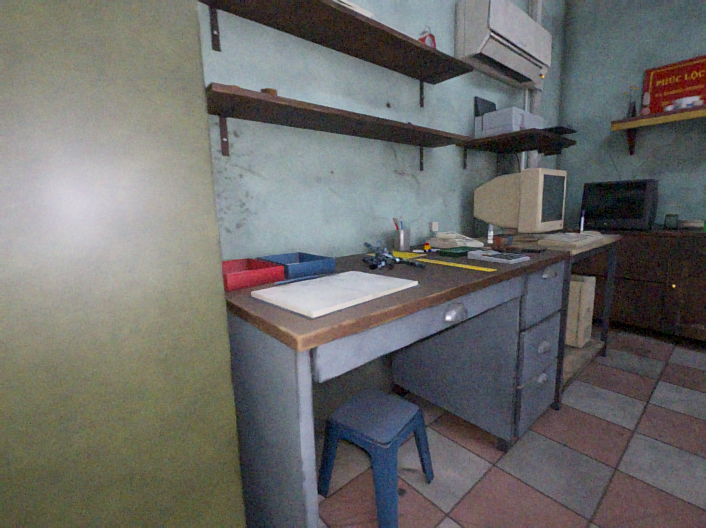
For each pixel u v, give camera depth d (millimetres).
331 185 1345
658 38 2297
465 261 1196
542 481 1143
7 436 471
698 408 1513
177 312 600
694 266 2022
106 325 533
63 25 465
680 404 1546
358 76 1377
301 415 594
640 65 2384
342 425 1046
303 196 1266
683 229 2254
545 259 1196
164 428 606
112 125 512
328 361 598
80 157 491
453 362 1395
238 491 716
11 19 433
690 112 2021
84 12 478
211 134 1029
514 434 1250
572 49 2676
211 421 662
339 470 1218
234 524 718
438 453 1286
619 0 2425
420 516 1028
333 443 1073
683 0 2187
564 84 2748
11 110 441
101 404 540
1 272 451
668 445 1292
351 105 1369
